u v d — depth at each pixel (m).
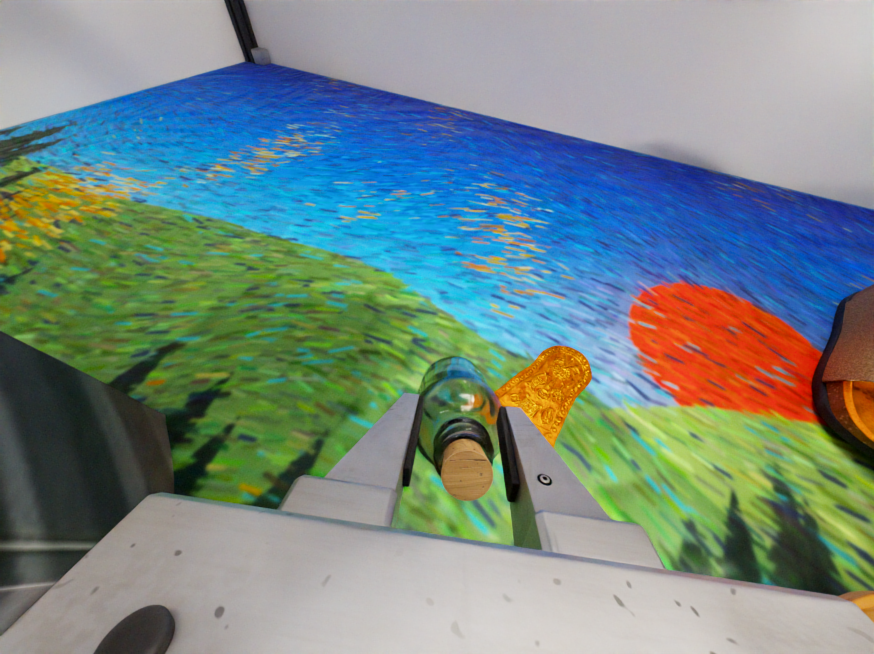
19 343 0.143
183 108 0.558
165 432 0.217
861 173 0.459
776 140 0.472
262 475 0.207
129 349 0.258
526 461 0.081
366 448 0.079
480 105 0.615
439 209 0.410
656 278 0.352
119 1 0.528
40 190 0.384
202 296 0.297
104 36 0.528
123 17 0.539
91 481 0.144
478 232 0.385
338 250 0.349
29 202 0.368
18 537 0.108
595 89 0.522
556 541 0.057
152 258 0.324
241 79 0.666
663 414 0.251
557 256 0.365
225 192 0.405
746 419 0.253
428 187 0.443
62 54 0.496
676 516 0.207
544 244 0.378
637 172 0.510
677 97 0.486
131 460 0.173
